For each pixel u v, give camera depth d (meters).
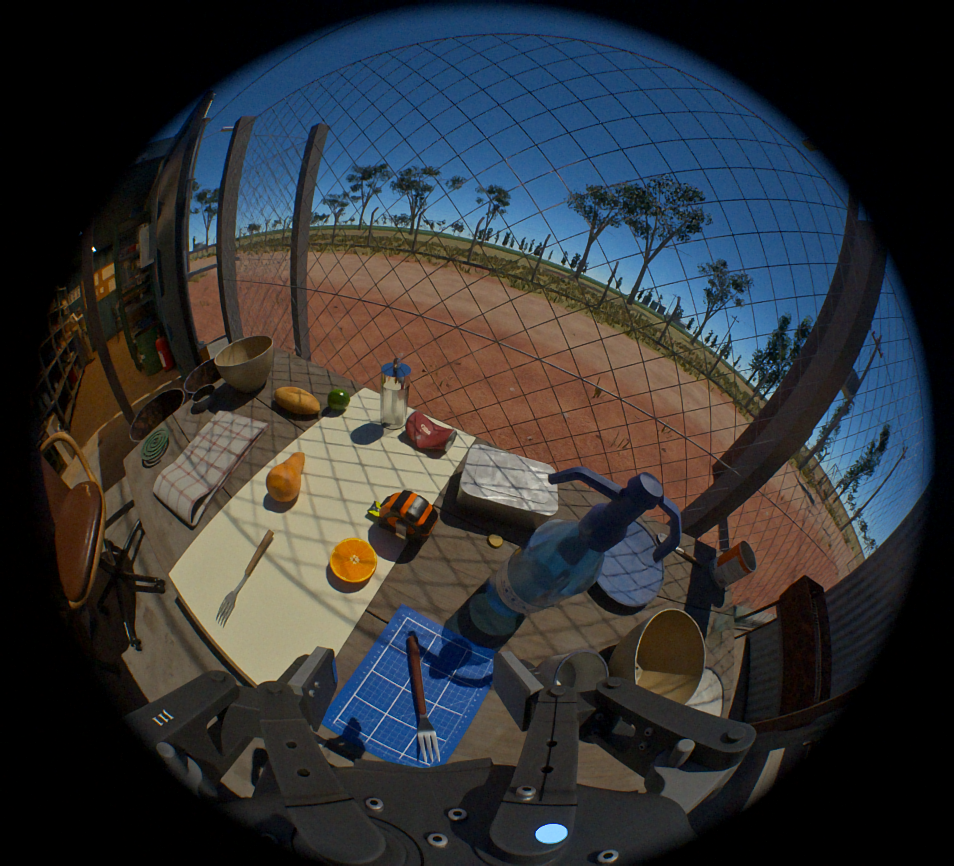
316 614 0.278
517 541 0.462
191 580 0.209
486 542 0.446
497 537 0.452
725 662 0.289
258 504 0.358
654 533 0.550
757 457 0.475
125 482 0.579
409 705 0.223
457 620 0.337
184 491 0.274
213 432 0.402
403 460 0.524
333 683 0.066
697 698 0.232
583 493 0.589
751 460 0.498
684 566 0.491
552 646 0.330
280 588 0.282
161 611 0.378
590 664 0.275
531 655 0.315
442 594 0.362
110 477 0.491
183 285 0.573
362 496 0.441
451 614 0.342
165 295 0.724
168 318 0.835
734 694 0.586
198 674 0.313
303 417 0.532
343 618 0.289
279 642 0.225
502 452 0.520
